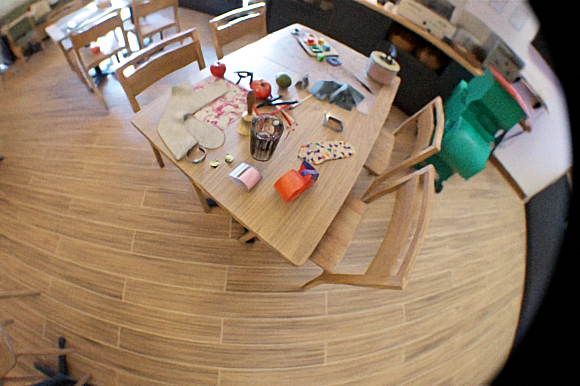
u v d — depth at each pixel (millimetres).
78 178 1388
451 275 1090
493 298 906
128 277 1085
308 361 884
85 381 629
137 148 1550
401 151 1675
